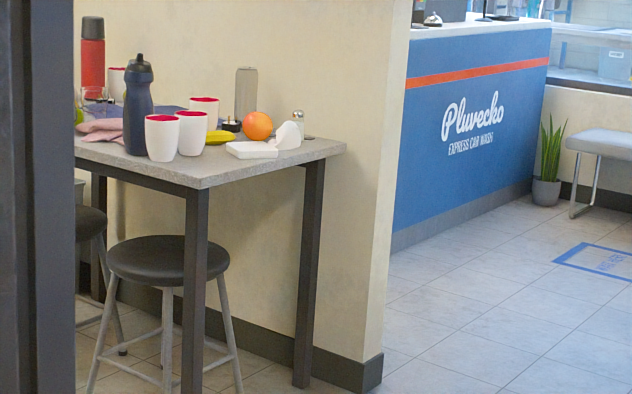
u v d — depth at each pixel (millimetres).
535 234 4350
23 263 829
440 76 3940
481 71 4260
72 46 808
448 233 4280
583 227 4514
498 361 2960
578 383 2841
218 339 2984
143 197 3082
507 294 3553
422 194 4038
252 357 2878
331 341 2711
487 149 4504
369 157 2513
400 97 2511
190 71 2850
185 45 2843
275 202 2742
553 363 2971
